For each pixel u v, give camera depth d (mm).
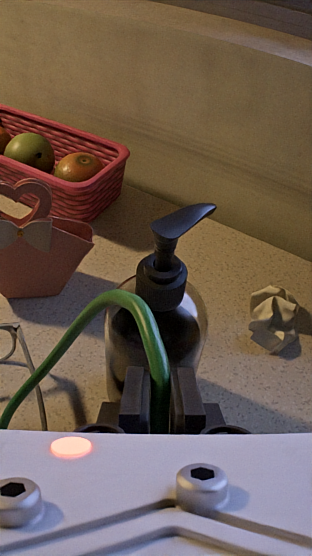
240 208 520
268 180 476
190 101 464
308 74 381
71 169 480
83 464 55
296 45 414
